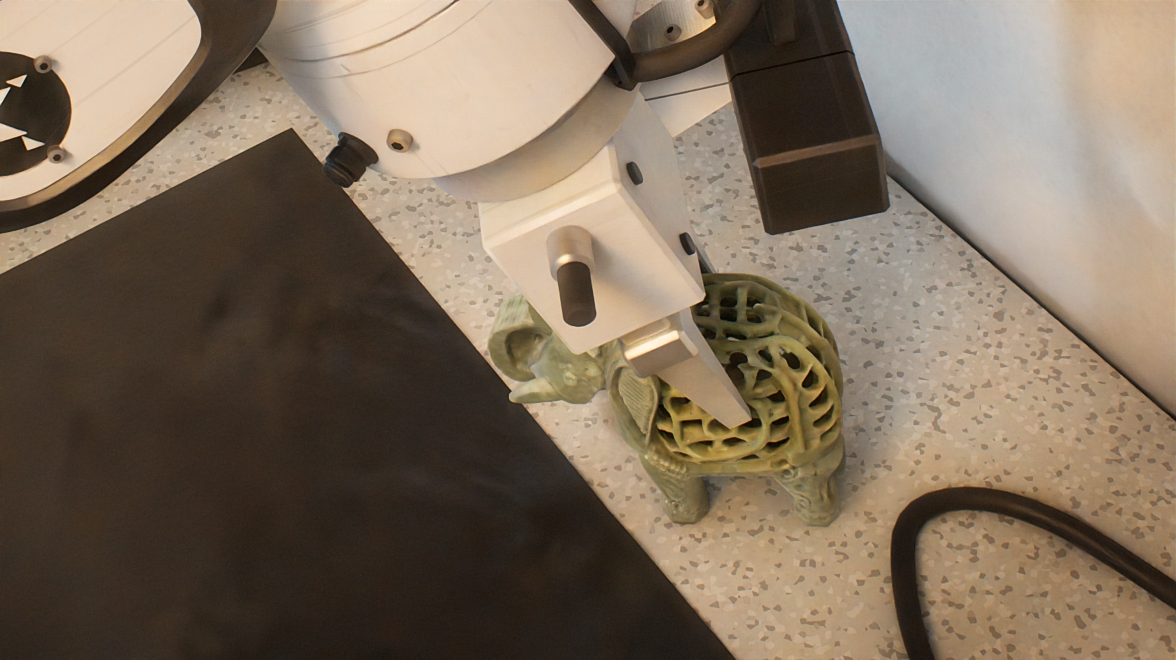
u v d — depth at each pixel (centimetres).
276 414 69.5
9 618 64.7
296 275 74.0
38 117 45.1
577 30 50.4
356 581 64.3
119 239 76.3
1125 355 67.1
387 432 68.5
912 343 68.7
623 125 55.3
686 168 75.8
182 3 44.9
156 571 65.4
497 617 62.7
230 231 76.0
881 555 63.0
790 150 49.4
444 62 49.1
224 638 63.3
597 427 67.7
